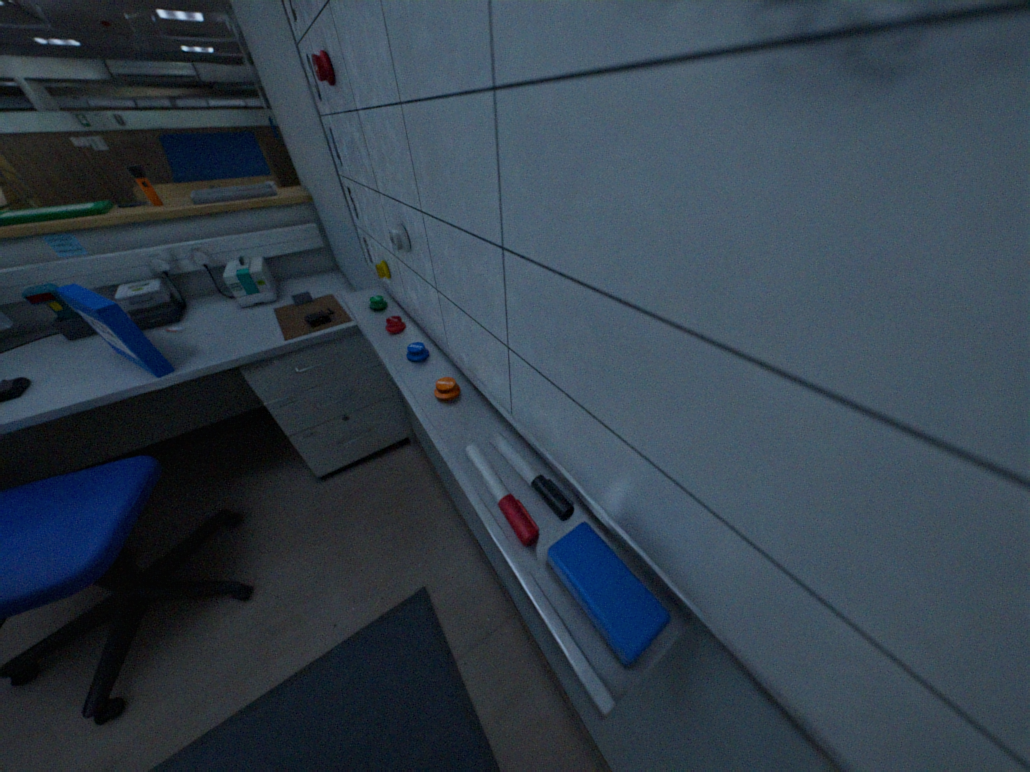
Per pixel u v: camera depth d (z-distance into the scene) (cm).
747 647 21.2
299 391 124.3
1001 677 11.3
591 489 30.7
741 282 13.4
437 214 36.1
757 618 19.6
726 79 11.4
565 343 25.3
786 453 14.5
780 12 9.8
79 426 144.1
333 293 143.7
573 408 27.9
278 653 104.9
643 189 15.4
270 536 135.0
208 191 144.5
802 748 22.6
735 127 11.7
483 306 35.2
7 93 343.9
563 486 35.0
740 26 10.6
